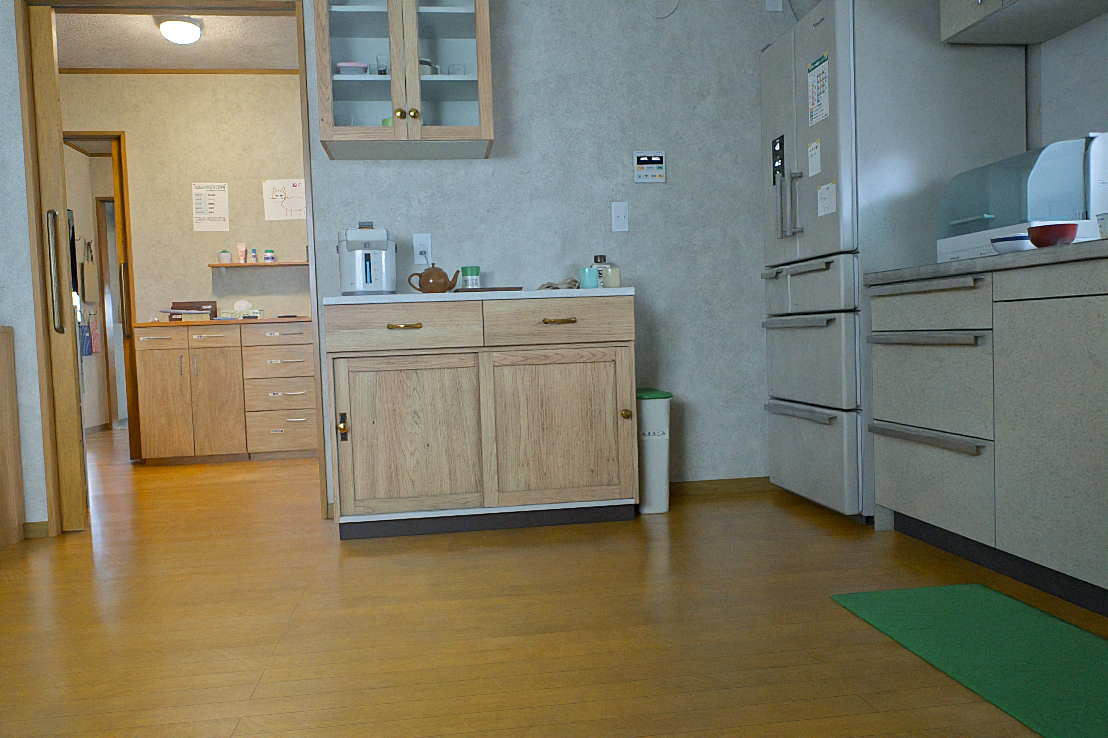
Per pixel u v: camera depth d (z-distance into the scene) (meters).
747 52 3.446
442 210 3.309
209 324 4.920
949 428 2.355
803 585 2.228
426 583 2.374
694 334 3.467
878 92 2.770
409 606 2.175
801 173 3.035
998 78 2.824
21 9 3.067
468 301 2.895
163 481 4.371
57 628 2.106
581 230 3.386
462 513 2.943
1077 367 1.878
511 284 3.357
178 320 5.053
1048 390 1.969
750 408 3.512
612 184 3.395
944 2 2.709
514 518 3.009
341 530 2.930
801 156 3.035
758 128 3.466
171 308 5.108
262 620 2.108
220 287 5.204
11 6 3.071
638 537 2.811
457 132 2.989
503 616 2.071
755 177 3.473
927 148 2.801
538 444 2.980
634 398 3.008
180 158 5.141
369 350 2.877
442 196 3.307
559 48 3.343
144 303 5.149
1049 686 1.554
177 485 4.227
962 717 1.457
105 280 7.302
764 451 3.528
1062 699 1.499
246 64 5.078
